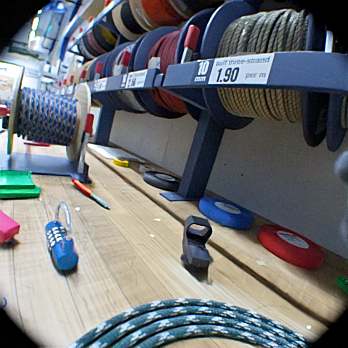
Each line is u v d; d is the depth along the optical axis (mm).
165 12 665
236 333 152
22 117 368
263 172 577
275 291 234
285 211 522
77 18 3519
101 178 501
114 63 708
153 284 197
